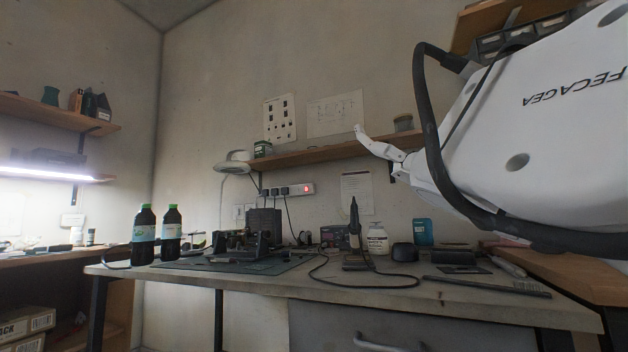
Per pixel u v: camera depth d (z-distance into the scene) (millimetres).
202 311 1301
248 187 1284
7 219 1054
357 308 385
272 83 1315
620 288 287
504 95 96
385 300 355
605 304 291
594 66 67
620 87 58
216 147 1438
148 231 722
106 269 692
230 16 1558
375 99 1040
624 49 62
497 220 89
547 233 70
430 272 473
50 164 1085
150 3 1636
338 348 389
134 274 630
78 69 1358
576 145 60
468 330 319
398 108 990
